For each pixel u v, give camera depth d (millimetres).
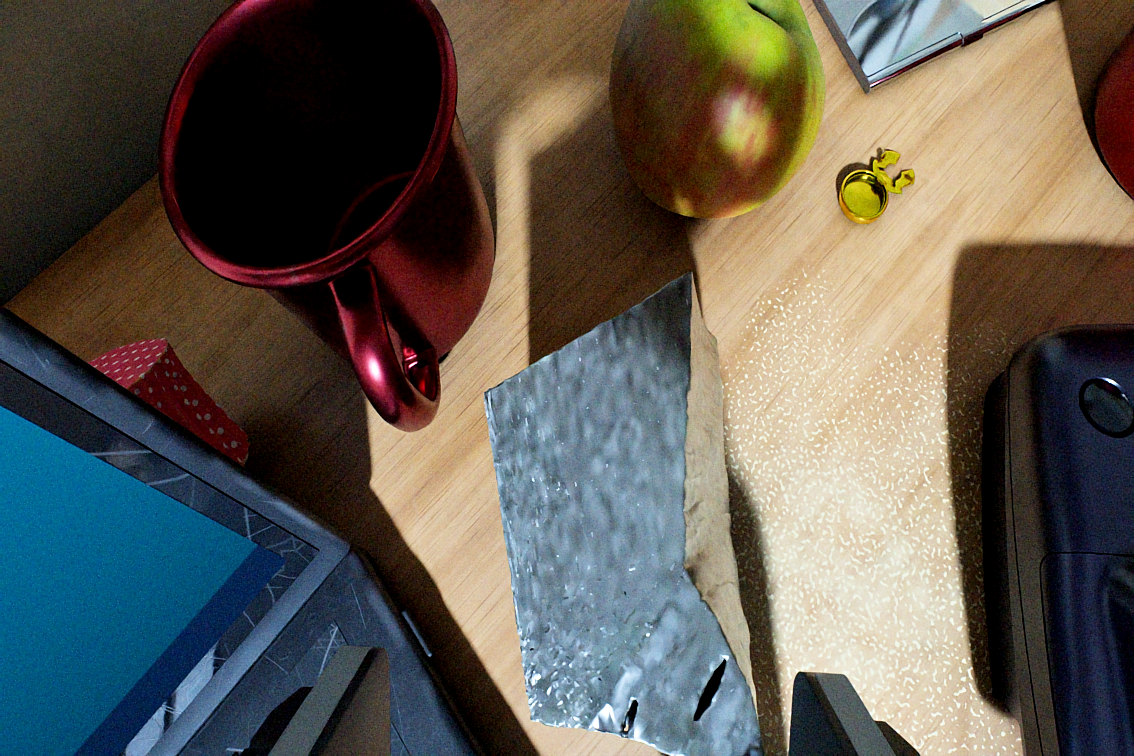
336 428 216
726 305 214
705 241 222
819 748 80
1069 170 215
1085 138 218
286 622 181
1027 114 223
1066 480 150
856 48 233
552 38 258
